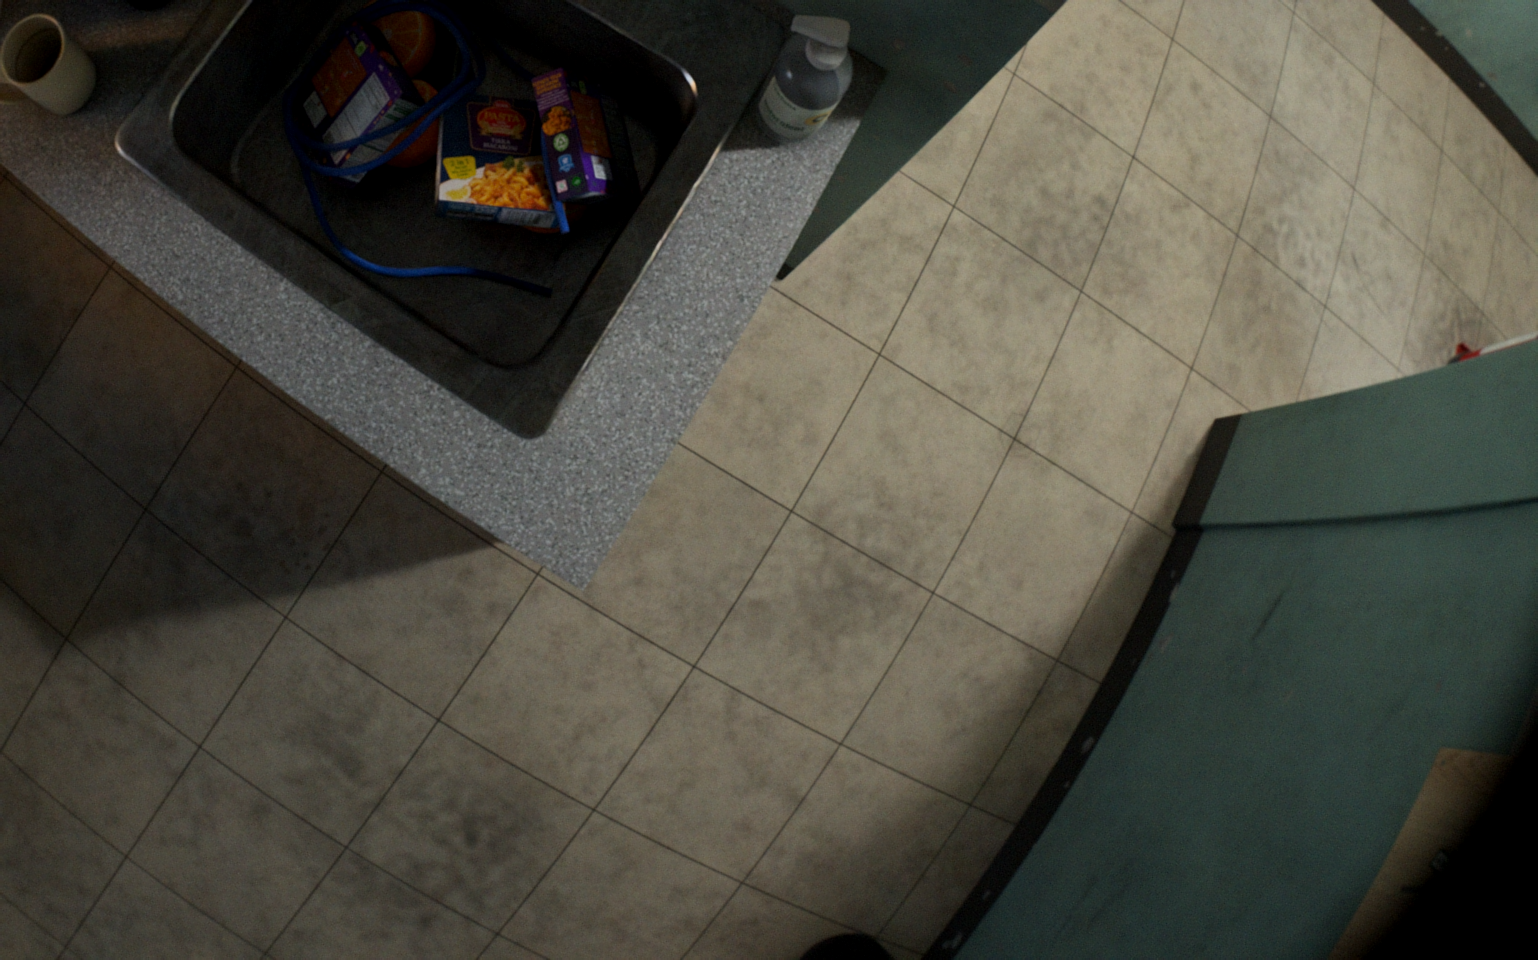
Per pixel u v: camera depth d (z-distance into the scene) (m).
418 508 1.792
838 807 1.620
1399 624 0.948
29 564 1.733
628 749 1.663
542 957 1.527
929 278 1.919
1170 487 1.789
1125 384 1.854
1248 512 1.508
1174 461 1.804
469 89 1.118
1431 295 1.896
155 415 1.830
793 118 0.974
